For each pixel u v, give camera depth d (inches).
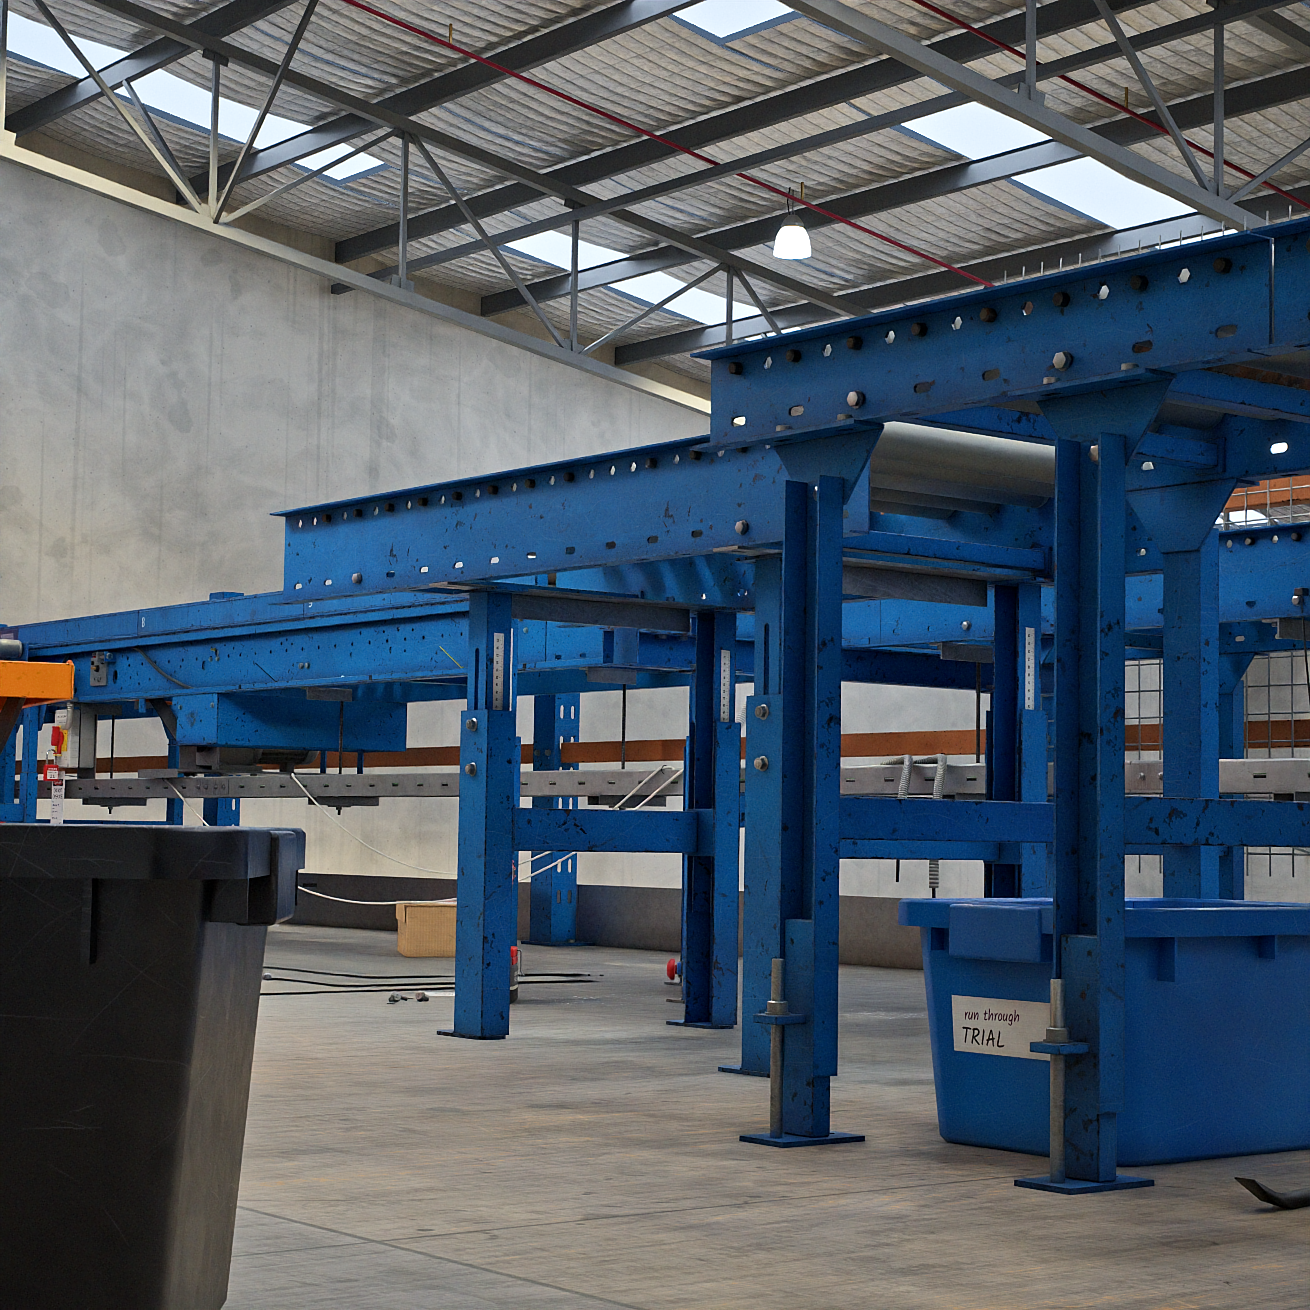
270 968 191.54
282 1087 105.98
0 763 284.45
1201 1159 86.57
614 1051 126.00
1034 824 97.45
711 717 145.07
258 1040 129.35
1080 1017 79.78
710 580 148.40
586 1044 129.93
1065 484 81.93
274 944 237.41
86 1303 44.57
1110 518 80.44
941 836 94.30
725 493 116.63
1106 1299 59.92
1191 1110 85.87
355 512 141.57
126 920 44.61
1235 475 102.46
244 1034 55.10
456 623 215.15
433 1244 66.28
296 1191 75.61
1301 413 90.31
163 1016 44.92
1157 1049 84.71
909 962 210.95
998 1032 88.05
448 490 134.96
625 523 122.49
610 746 238.83
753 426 95.72
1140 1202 76.16
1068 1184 78.42
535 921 245.46
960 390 87.10
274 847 50.04
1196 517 103.86
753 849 115.38
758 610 116.28
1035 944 85.45
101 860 43.92
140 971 44.69
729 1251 65.90
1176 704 104.30
